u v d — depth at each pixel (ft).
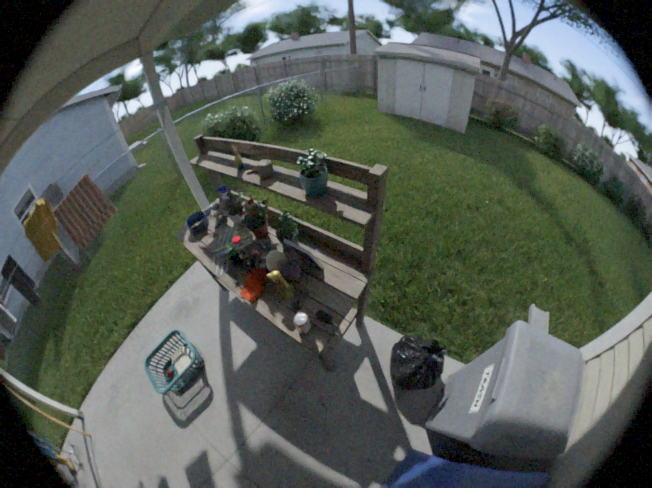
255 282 3.494
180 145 4.923
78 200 2.348
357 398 4.452
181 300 6.531
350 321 5.039
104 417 3.017
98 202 2.839
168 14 1.407
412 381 3.800
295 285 3.554
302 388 4.706
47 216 1.974
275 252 3.357
